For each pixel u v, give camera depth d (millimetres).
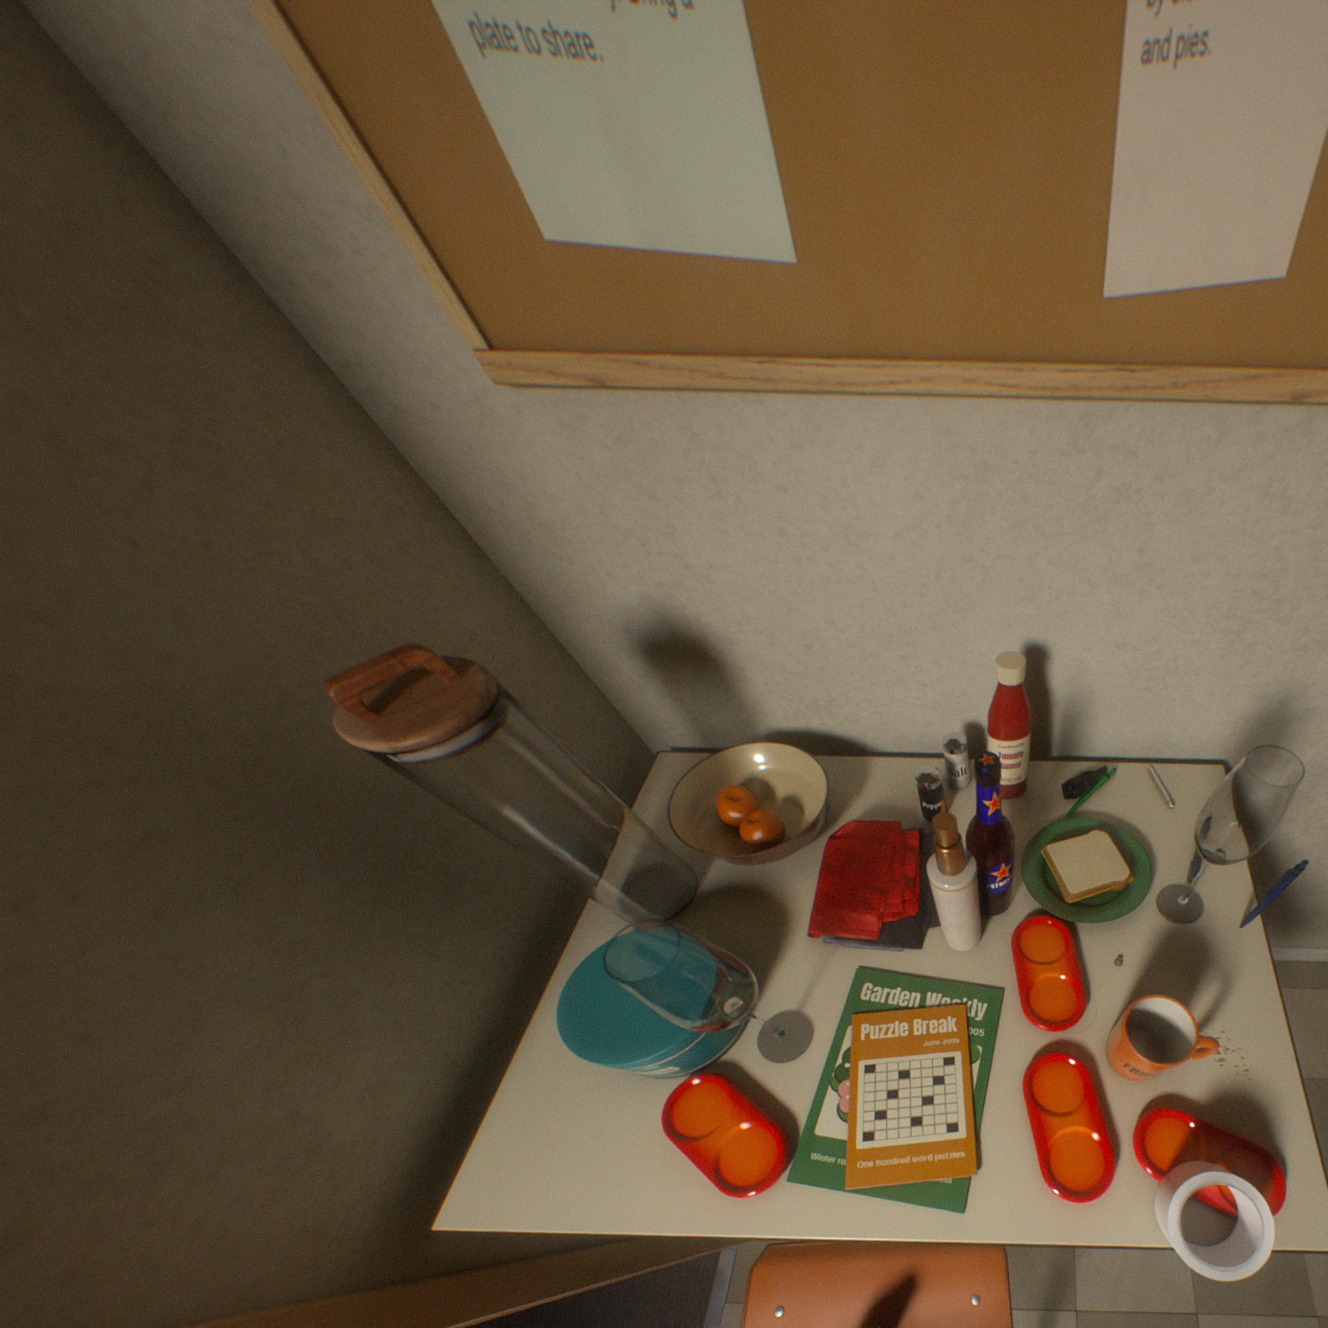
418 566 454
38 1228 282
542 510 476
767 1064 516
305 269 348
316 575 387
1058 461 435
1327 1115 1222
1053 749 734
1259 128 289
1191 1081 512
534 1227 447
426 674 366
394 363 389
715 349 373
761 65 276
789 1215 453
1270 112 284
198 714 333
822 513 473
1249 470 437
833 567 516
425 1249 472
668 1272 1060
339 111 288
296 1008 382
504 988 540
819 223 322
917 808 676
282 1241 377
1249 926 597
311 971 390
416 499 451
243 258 345
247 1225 360
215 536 338
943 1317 650
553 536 495
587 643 598
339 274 350
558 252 334
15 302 269
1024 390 385
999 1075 513
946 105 285
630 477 451
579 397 404
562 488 460
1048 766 715
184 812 328
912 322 359
